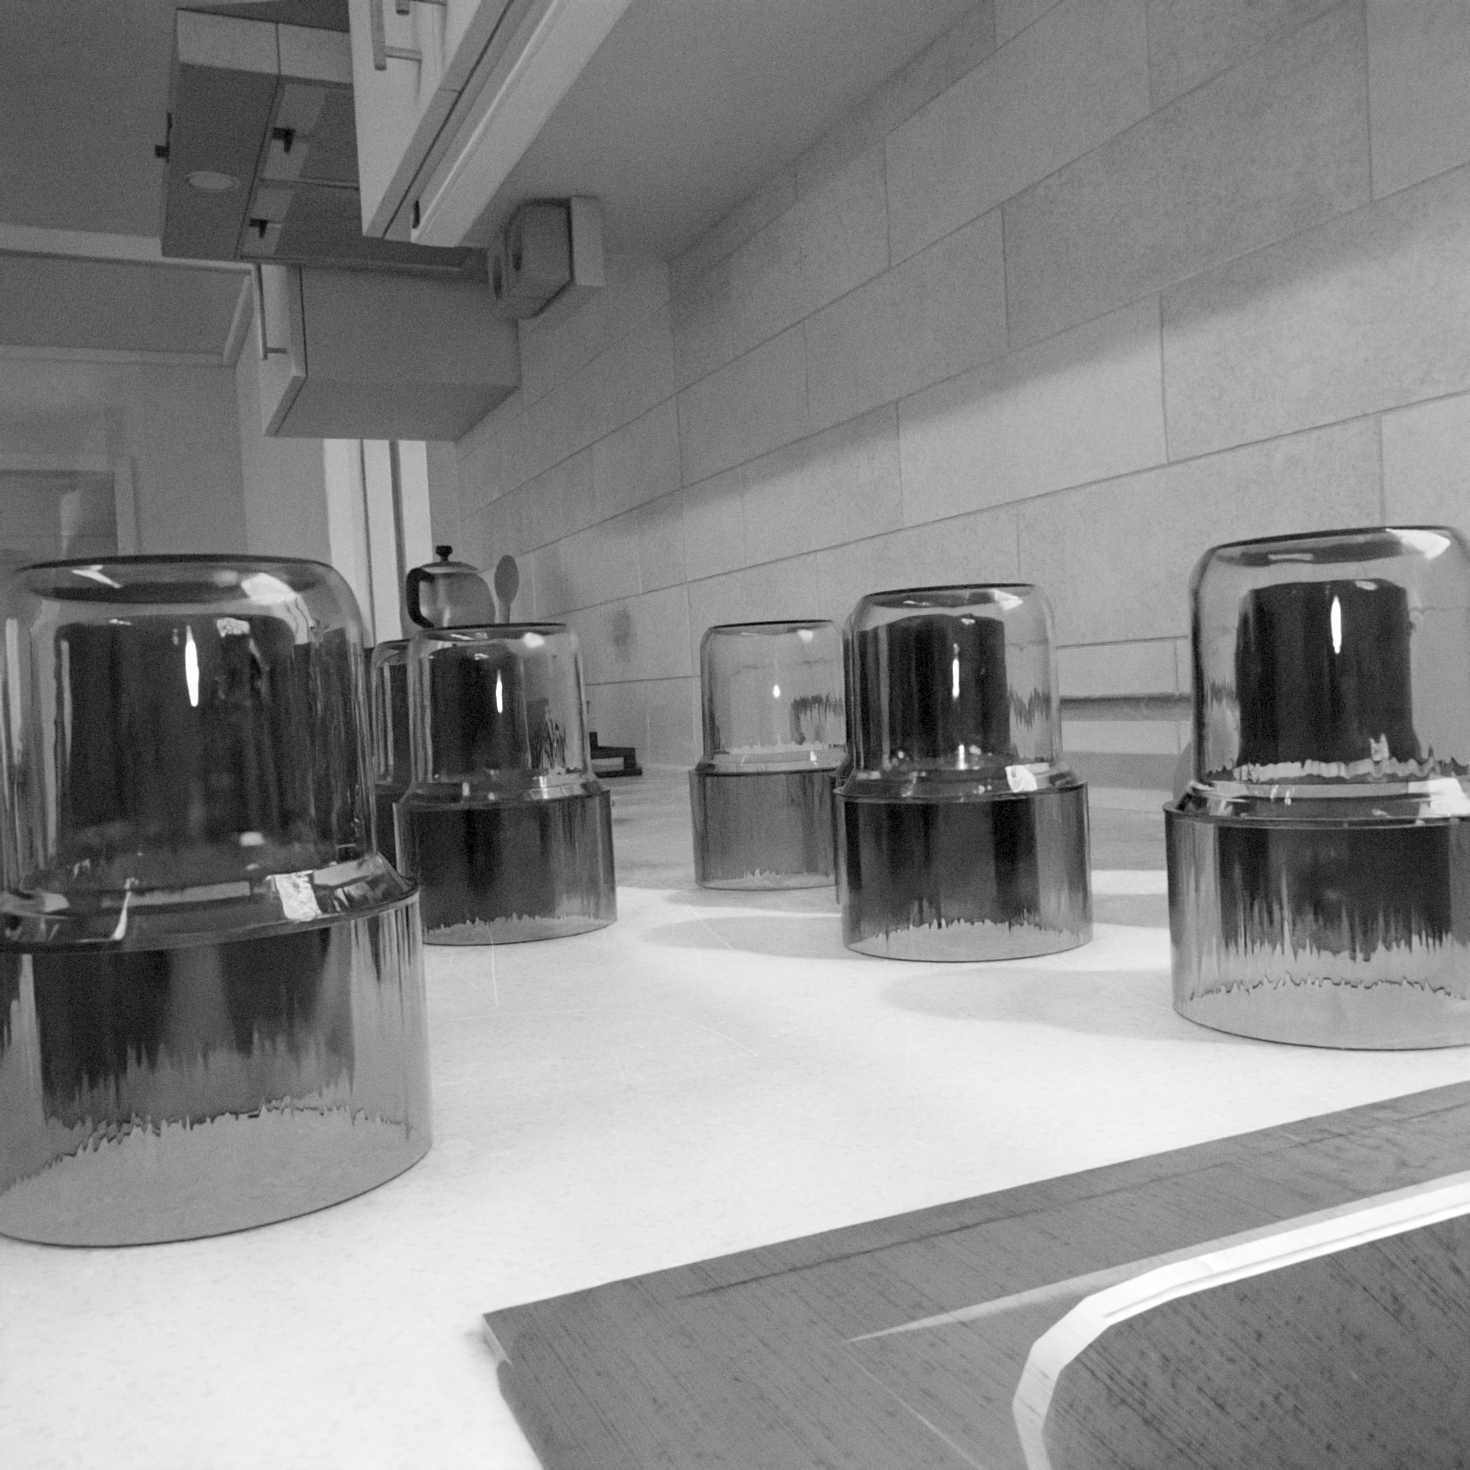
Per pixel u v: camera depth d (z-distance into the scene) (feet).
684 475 4.913
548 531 6.465
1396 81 2.165
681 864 2.322
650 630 5.321
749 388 4.378
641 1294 0.644
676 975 1.414
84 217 14.553
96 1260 0.746
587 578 5.983
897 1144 0.862
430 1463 0.528
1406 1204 0.714
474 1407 0.568
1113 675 2.868
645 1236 0.738
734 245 4.412
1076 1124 0.882
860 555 3.801
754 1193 0.792
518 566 6.977
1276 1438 0.661
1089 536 2.910
